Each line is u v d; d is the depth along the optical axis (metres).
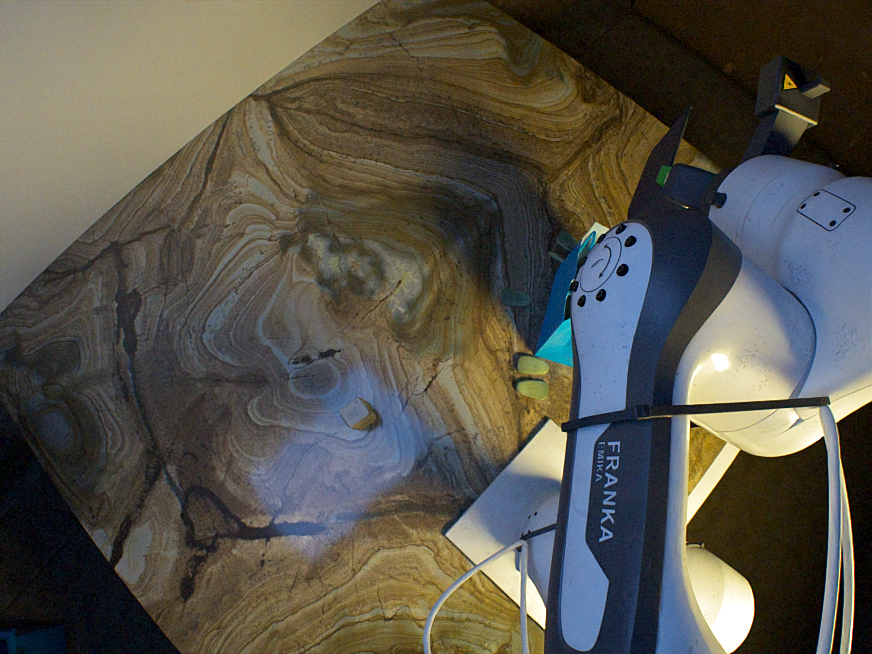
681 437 0.188
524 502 0.781
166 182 0.962
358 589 0.751
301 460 0.809
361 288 0.896
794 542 1.535
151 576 0.750
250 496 0.791
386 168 0.969
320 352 0.862
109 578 1.497
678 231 0.213
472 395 0.841
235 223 0.934
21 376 0.844
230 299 0.889
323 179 0.962
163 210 0.944
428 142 0.987
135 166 0.924
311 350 0.863
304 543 0.771
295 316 0.880
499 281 0.901
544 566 0.417
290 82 1.034
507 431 0.824
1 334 0.868
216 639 0.724
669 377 0.195
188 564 0.757
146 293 0.893
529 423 0.828
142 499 0.786
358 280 0.900
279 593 0.747
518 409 0.835
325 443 0.817
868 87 1.633
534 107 1.015
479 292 0.895
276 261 0.911
